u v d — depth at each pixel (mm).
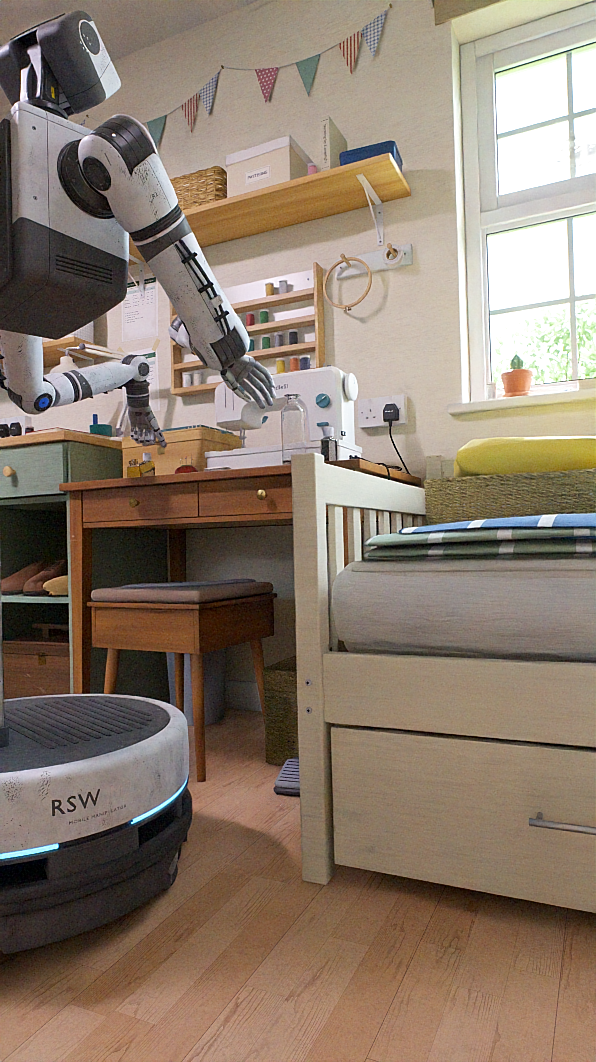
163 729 1068
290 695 1656
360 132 2106
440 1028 756
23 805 859
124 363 1771
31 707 1242
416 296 2028
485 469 1472
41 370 1511
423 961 878
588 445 1413
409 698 1029
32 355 1464
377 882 1085
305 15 2188
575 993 808
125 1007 805
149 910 1019
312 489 1091
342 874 1115
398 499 1560
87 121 2574
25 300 1081
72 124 1040
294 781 1478
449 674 1004
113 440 2130
